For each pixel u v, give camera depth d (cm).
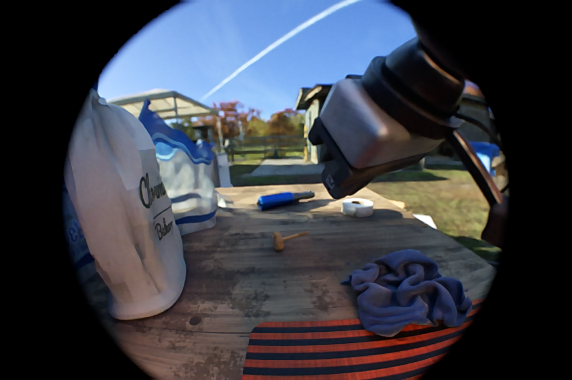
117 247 20.1
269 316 23.3
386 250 36.4
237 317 23.2
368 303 22.1
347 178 12.9
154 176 24.9
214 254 37.5
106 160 18.2
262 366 17.1
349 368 16.4
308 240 41.6
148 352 17.6
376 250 36.6
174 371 16.0
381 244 38.6
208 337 20.3
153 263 23.5
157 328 21.0
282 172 534.0
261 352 18.5
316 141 15.1
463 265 29.4
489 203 9.3
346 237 42.3
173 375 15.6
